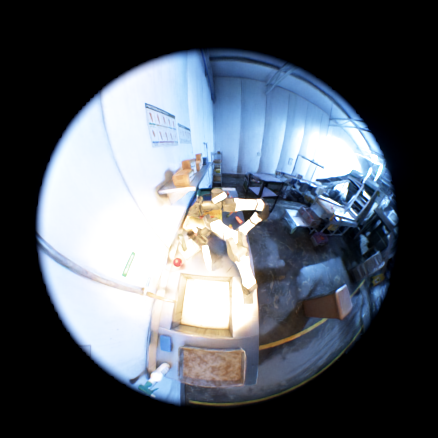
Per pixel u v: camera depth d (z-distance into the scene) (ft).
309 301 2.576
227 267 2.192
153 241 1.602
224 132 9.519
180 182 1.572
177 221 2.722
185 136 2.287
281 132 7.946
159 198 1.729
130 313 0.704
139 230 1.225
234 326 1.259
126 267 0.897
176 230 2.601
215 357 0.769
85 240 0.360
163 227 1.970
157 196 1.650
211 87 2.814
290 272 4.375
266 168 13.275
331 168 8.822
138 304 0.927
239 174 14.813
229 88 3.845
